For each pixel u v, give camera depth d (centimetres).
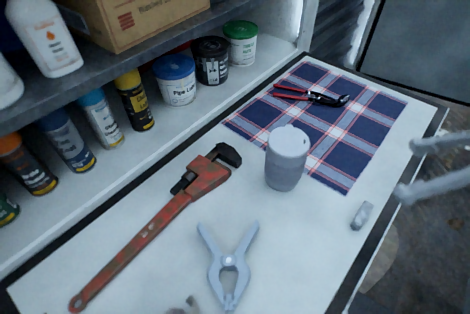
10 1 42.6
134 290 50.6
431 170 199.2
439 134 223.0
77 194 63.9
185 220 59.9
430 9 143.8
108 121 66.9
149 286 51.1
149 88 90.5
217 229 58.6
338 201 62.9
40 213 60.7
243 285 48.5
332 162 70.3
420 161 70.7
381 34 163.7
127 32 56.8
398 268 153.9
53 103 48.3
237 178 67.2
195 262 54.0
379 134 76.9
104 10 50.9
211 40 87.6
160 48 60.3
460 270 153.2
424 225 171.0
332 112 82.9
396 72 173.9
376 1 153.7
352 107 84.5
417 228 169.7
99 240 56.9
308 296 49.9
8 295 50.2
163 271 52.9
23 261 55.7
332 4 127.5
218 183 64.9
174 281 51.7
